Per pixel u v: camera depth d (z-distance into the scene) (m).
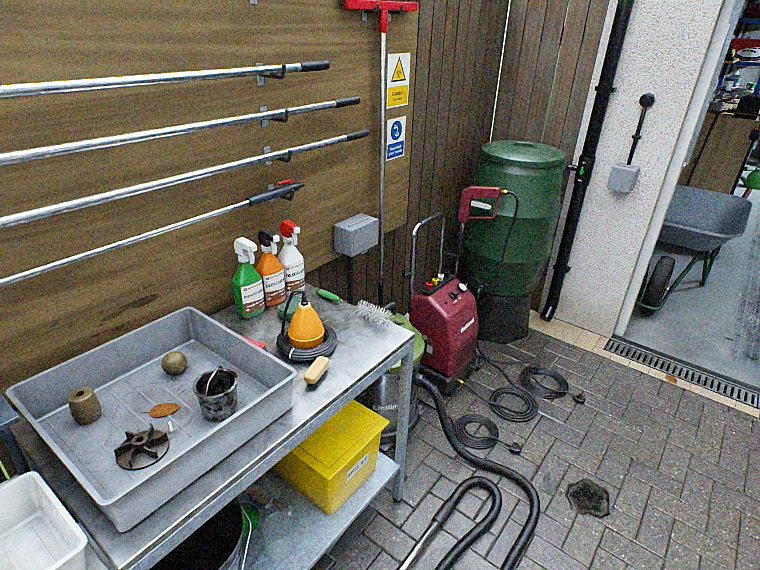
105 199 1.091
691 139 2.308
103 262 1.218
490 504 1.854
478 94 2.540
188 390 1.214
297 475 1.565
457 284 2.319
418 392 2.388
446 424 1.940
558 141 2.596
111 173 1.163
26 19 0.943
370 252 2.216
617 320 2.830
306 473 1.510
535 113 2.616
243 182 1.482
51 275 1.131
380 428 1.575
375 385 1.891
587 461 2.046
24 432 1.087
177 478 0.939
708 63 2.128
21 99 0.977
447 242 2.824
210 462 1.002
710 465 2.047
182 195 1.332
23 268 1.079
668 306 3.174
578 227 2.706
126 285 1.287
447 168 2.533
